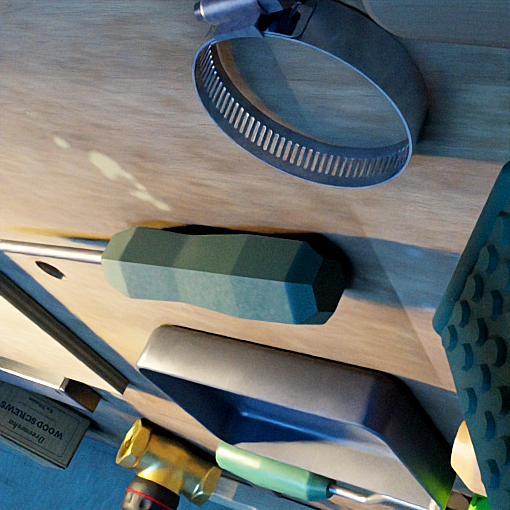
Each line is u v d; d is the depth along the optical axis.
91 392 0.705
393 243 0.268
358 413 0.361
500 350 0.080
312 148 0.234
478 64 0.182
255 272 0.281
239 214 0.297
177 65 0.233
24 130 0.314
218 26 0.189
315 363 0.387
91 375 0.596
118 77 0.252
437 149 0.215
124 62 0.243
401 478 0.451
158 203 0.318
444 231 0.248
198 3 0.193
